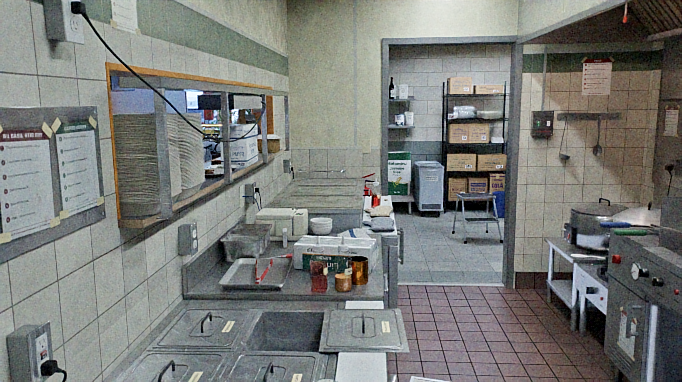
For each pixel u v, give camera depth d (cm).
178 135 170.9
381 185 450.0
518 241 449.7
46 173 114.7
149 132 146.7
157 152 145.8
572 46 422.6
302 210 277.2
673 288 228.6
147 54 167.2
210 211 230.7
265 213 268.8
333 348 152.7
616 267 290.3
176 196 166.5
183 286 196.4
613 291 295.8
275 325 183.4
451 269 509.5
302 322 182.6
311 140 447.9
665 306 234.6
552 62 425.4
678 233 254.7
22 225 107.0
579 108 429.6
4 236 101.9
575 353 339.7
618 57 421.7
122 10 150.6
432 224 695.9
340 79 438.4
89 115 132.2
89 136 131.8
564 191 440.7
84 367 131.3
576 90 427.6
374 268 223.2
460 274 494.5
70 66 125.2
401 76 780.9
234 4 270.9
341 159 448.8
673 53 386.4
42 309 114.8
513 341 356.8
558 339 359.4
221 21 247.2
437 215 742.9
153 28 171.8
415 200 782.1
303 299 194.1
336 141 446.7
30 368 103.4
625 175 435.5
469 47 768.3
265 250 252.3
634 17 395.8
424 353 340.8
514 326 380.3
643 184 431.9
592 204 386.6
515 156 437.7
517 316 397.8
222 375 140.6
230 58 263.0
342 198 313.3
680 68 377.6
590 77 425.2
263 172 340.6
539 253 450.2
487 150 789.5
